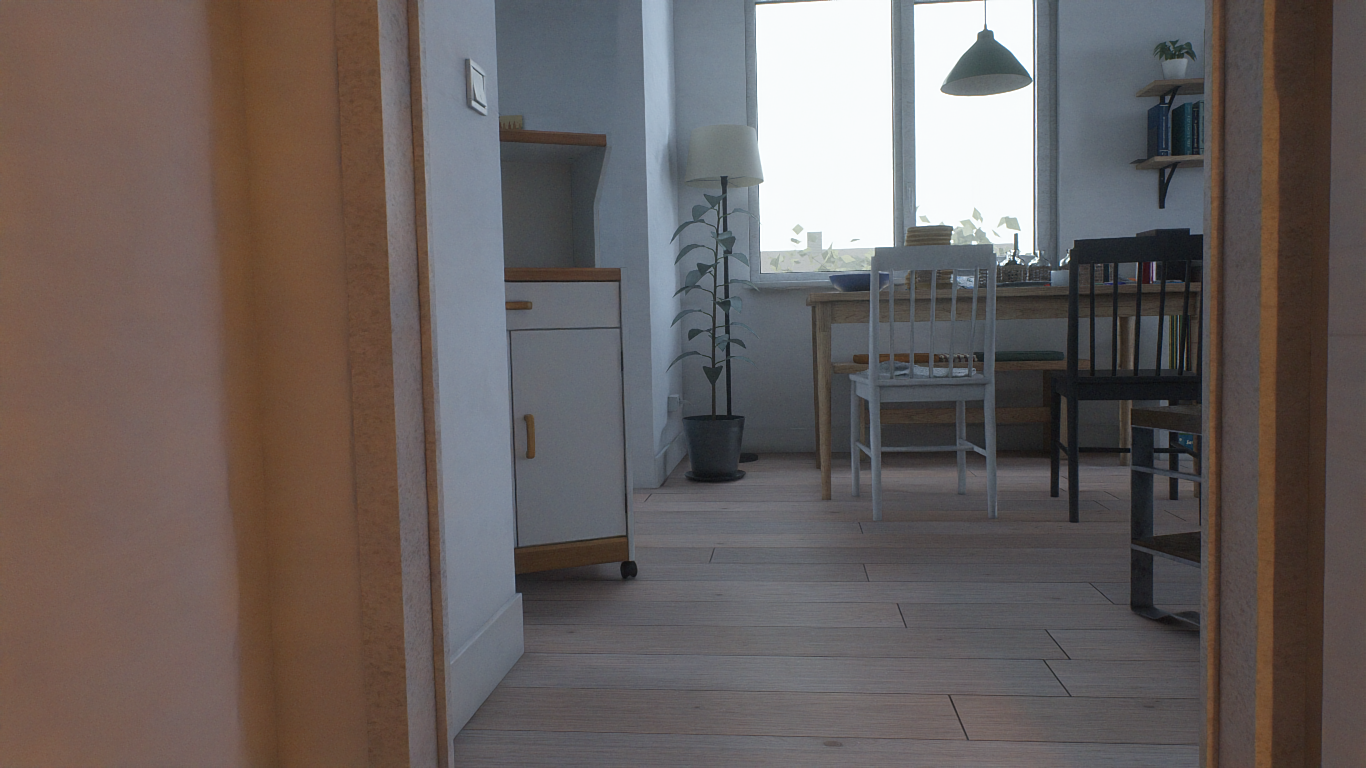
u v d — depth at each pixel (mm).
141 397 800
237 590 933
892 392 3048
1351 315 759
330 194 957
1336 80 770
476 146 1673
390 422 954
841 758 1379
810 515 3143
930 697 1595
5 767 656
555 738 1470
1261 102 853
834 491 3584
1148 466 1978
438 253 1483
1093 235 4514
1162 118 4276
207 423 889
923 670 1719
